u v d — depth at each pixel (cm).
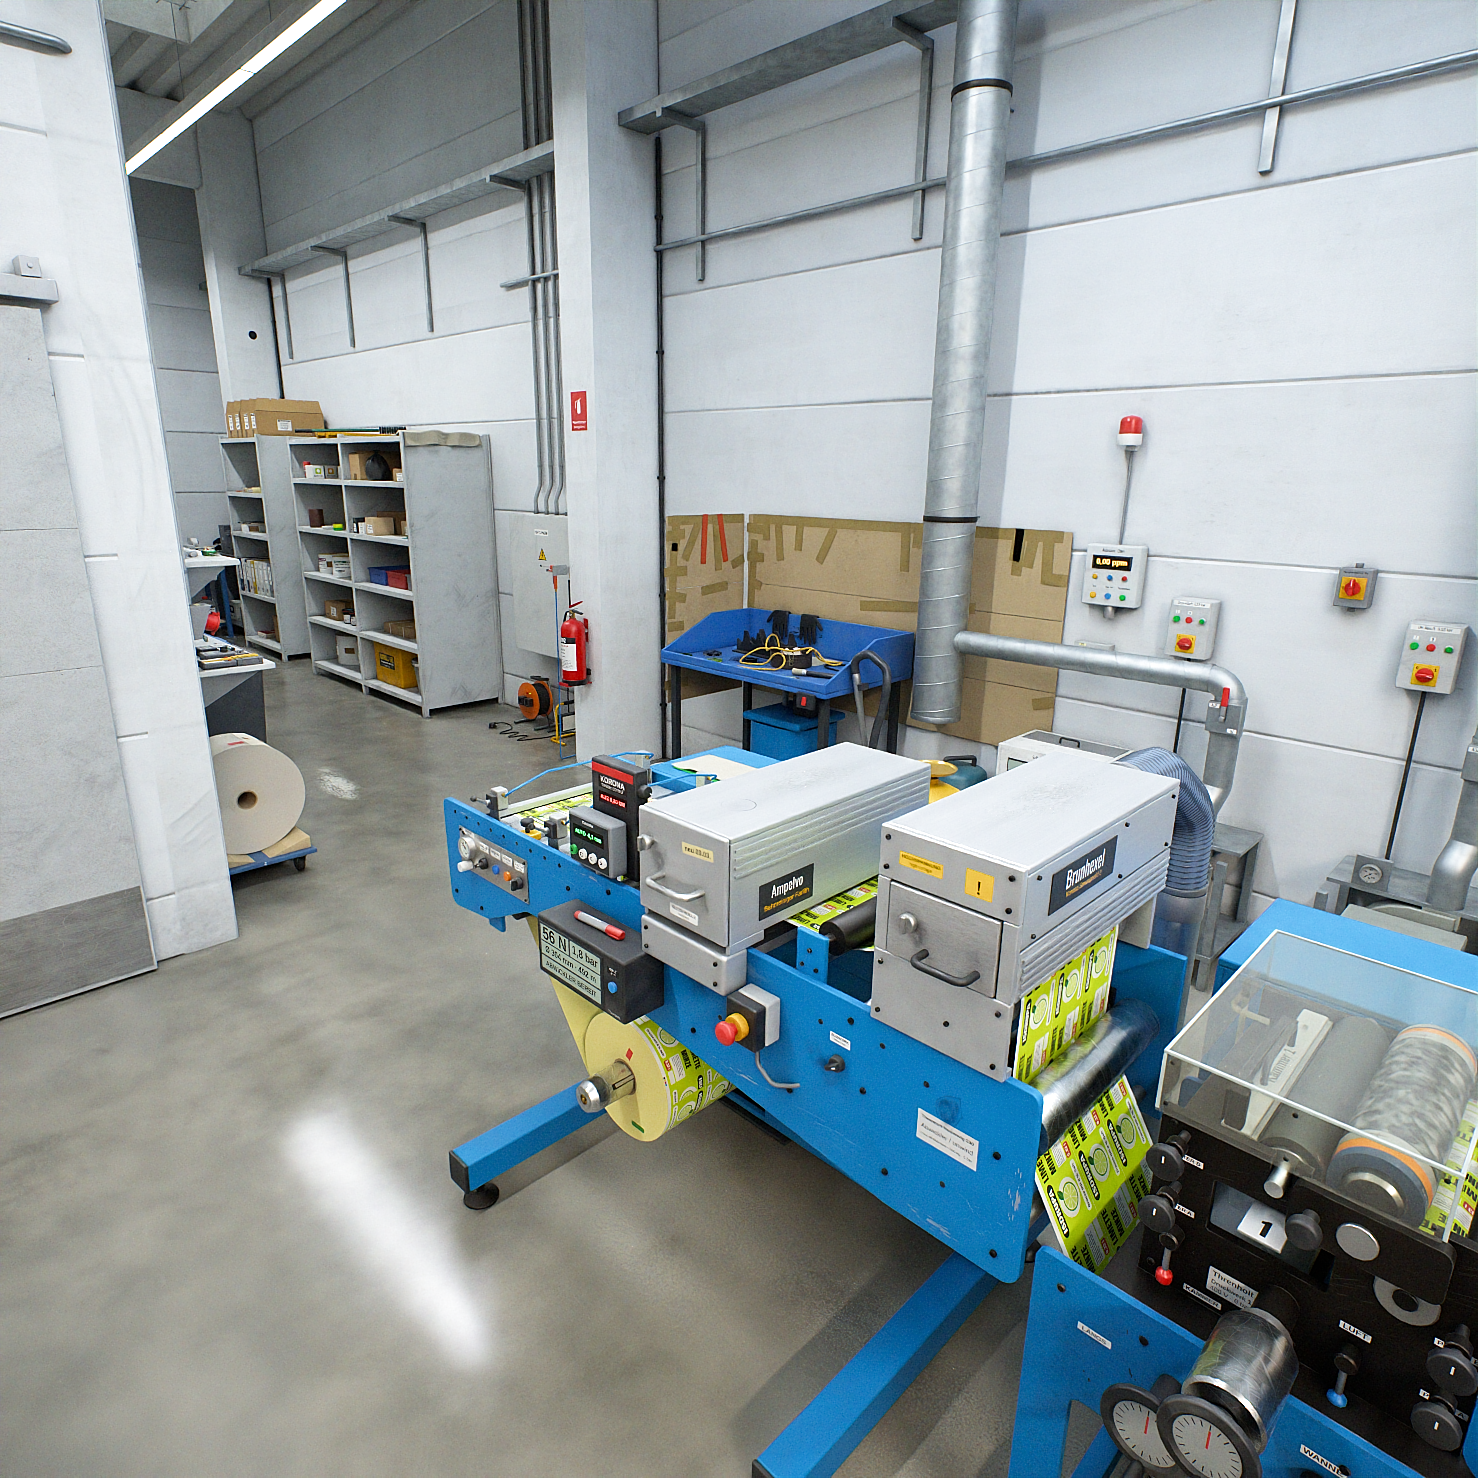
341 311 805.8
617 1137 258.7
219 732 450.0
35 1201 233.6
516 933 371.3
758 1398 186.4
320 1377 189.5
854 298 435.8
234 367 893.2
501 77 590.7
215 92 539.6
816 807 161.7
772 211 460.0
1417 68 277.1
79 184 284.7
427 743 624.9
